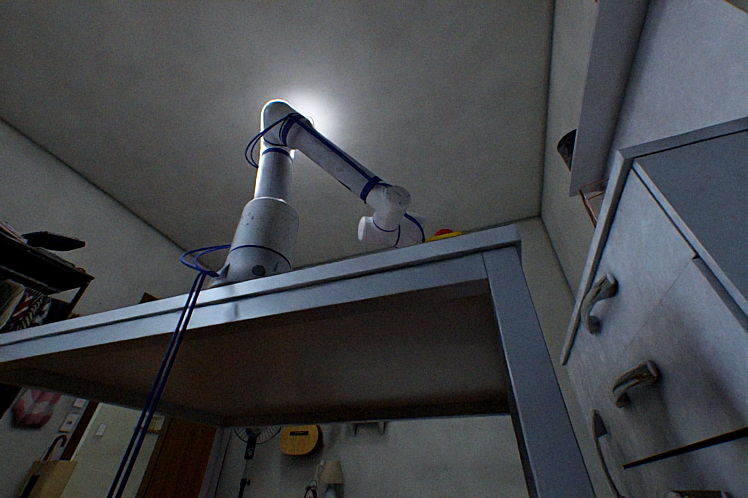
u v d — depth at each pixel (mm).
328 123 2544
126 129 2620
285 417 1578
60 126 2616
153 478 3049
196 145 2728
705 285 404
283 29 2029
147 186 3109
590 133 1433
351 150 2742
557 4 1865
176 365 1010
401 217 1128
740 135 473
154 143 2720
